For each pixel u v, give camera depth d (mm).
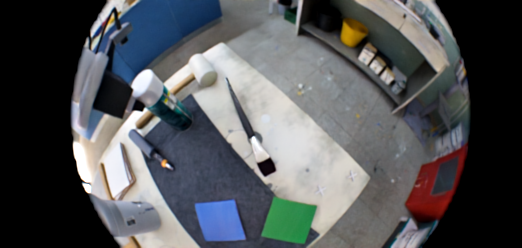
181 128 333
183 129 341
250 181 312
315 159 337
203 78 374
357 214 869
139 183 289
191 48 1540
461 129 541
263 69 1386
